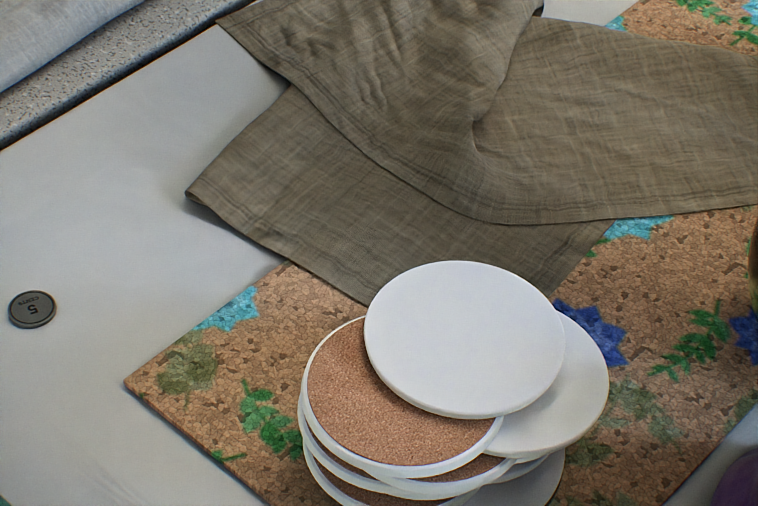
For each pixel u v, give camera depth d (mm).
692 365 654
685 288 686
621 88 777
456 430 551
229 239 696
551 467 604
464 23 789
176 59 786
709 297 682
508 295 592
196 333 651
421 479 549
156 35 799
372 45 792
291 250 687
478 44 777
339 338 579
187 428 615
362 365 570
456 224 704
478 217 707
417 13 804
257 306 664
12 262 679
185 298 669
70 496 593
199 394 628
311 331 655
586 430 562
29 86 765
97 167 726
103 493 595
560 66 787
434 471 541
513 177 726
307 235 693
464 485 550
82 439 613
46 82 768
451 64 772
